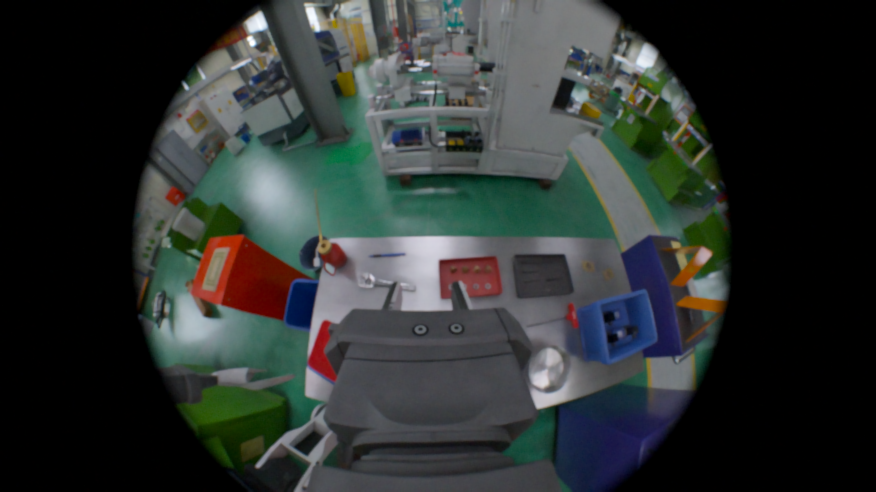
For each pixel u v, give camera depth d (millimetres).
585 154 2211
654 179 2019
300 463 751
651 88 1369
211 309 1340
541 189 1849
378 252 663
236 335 1231
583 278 577
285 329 1289
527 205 1750
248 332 1256
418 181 1942
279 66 1930
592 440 503
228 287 594
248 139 3275
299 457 308
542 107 1129
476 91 1316
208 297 549
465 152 1502
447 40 4067
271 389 1038
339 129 2322
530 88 1009
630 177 2021
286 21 844
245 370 232
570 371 411
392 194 1875
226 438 386
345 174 2087
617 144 2491
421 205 1789
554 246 642
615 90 2816
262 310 803
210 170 3120
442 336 83
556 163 1609
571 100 1202
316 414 520
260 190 2170
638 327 422
